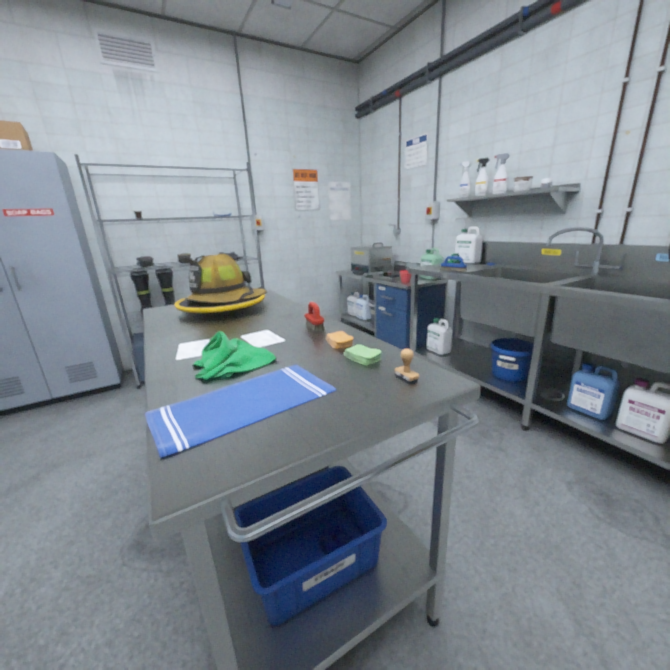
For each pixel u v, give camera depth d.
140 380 2.754
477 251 2.560
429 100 2.800
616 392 1.688
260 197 3.334
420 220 3.160
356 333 1.159
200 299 1.451
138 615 1.118
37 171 2.149
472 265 2.530
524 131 2.195
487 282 1.969
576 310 1.622
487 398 2.348
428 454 1.817
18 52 2.270
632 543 1.282
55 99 2.418
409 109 3.008
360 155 3.764
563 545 1.286
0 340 2.270
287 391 0.771
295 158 3.412
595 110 1.849
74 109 2.483
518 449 1.824
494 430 1.995
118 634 1.067
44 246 2.261
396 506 1.497
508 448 1.835
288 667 0.776
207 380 0.852
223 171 3.104
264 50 3.019
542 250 2.223
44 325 2.371
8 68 2.265
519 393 2.014
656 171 1.686
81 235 2.485
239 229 3.310
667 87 1.594
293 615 0.871
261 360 0.948
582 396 1.759
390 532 1.101
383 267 3.434
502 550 1.278
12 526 1.486
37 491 1.683
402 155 3.196
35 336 2.361
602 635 1.008
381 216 3.654
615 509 1.431
